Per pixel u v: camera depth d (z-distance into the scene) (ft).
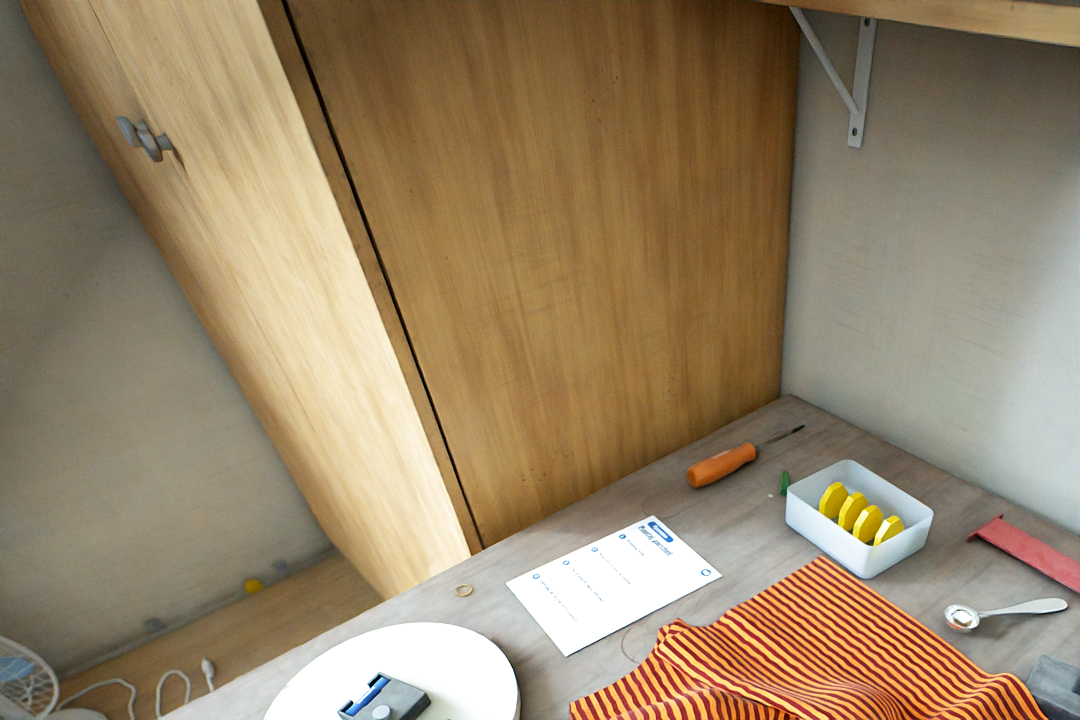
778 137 2.775
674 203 2.631
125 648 5.879
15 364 4.492
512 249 2.325
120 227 4.456
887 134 2.566
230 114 2.170
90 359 4.710
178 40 2.151
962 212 2.520
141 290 4.684
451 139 2.033
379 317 2.184
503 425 2.684
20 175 4.066
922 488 2.994
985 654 2.397
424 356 2.331
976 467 3.065
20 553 5.054
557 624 2.510
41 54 3.856
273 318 3.234
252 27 1.724
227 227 2.941
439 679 2.278
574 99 2.194
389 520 3.823
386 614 2.566
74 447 4.913
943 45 2.289
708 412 3.407
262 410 5.049
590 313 2.658
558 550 2.774
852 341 3.180
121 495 5.250
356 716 2.118
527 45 2.031
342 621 6.057
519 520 3.005
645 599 2.583
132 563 5.553
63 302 4.477
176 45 2.188
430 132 1.990
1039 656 2.388
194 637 5.964
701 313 3.021
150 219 4.126
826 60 2.369
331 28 1.738
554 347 2.639
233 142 2.293
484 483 2.778
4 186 4.049
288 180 2.114
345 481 4.163
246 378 4.781
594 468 3.122
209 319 4.556
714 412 3.435
